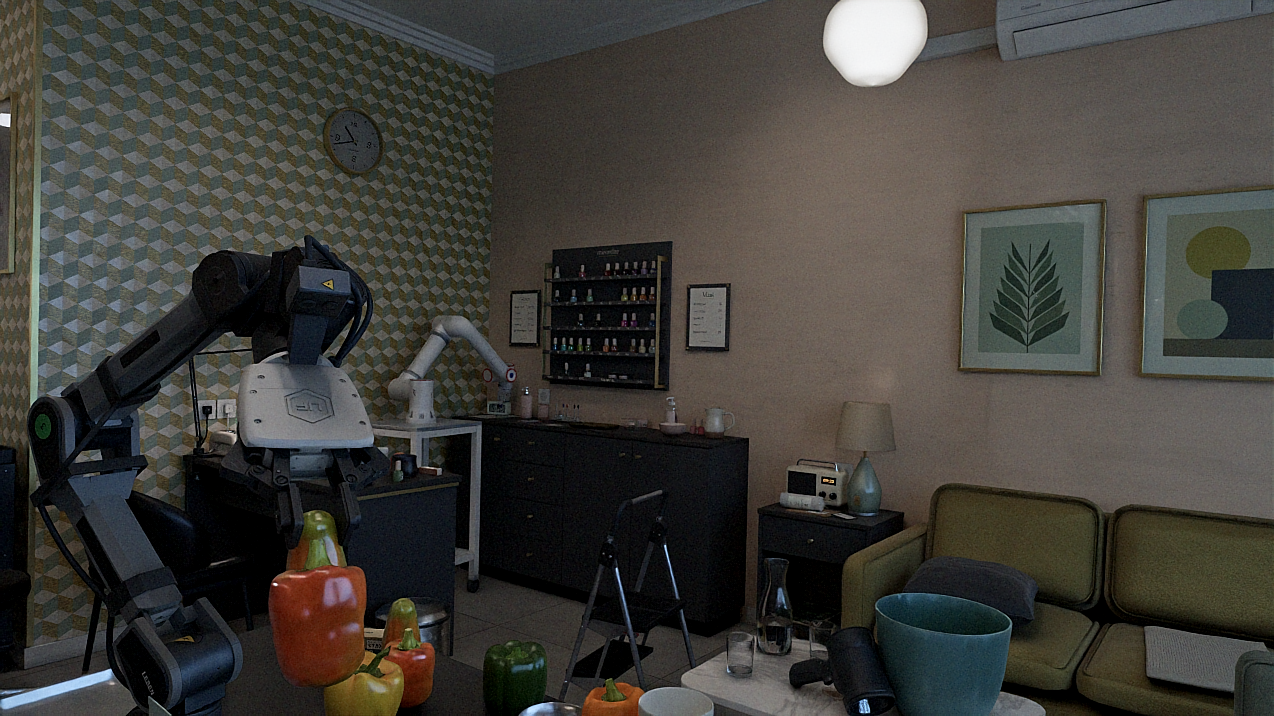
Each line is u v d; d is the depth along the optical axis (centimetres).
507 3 402.8
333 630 55.2
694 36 398.6
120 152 328.5
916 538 304.0
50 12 308.5
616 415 427.2
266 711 101.8
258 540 374.9
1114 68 289.4
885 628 187.7
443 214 458.5
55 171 311.1
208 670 80.5
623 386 422.4
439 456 460.7
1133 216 285.6
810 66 360.9
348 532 62.9
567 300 446.7
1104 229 288.9
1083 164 295.2
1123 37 278.4
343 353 75.3
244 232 369.3
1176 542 253.6
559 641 349.5
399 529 293.0
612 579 383.9
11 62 322.2
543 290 446.5
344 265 78.0
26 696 100.6
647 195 415.6
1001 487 311.6
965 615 201.5
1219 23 270.9
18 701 99.9
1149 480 282.2
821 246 357.2
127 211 331.1
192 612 85.1
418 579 300.2
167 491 346.1
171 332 79.1
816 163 358.9
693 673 211.7
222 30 359.3
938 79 326.9
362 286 76.2
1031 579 265.5
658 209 411.3
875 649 191.4
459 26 433.5
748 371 379.2
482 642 346.2
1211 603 245.6
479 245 480.1
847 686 185.8
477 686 110.8
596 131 436.7
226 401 363.9
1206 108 272.9
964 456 319.9
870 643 191.0
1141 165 284.2
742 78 382.0
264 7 374.0
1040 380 303.5
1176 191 277.9
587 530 393.6
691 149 399.3
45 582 311.9
